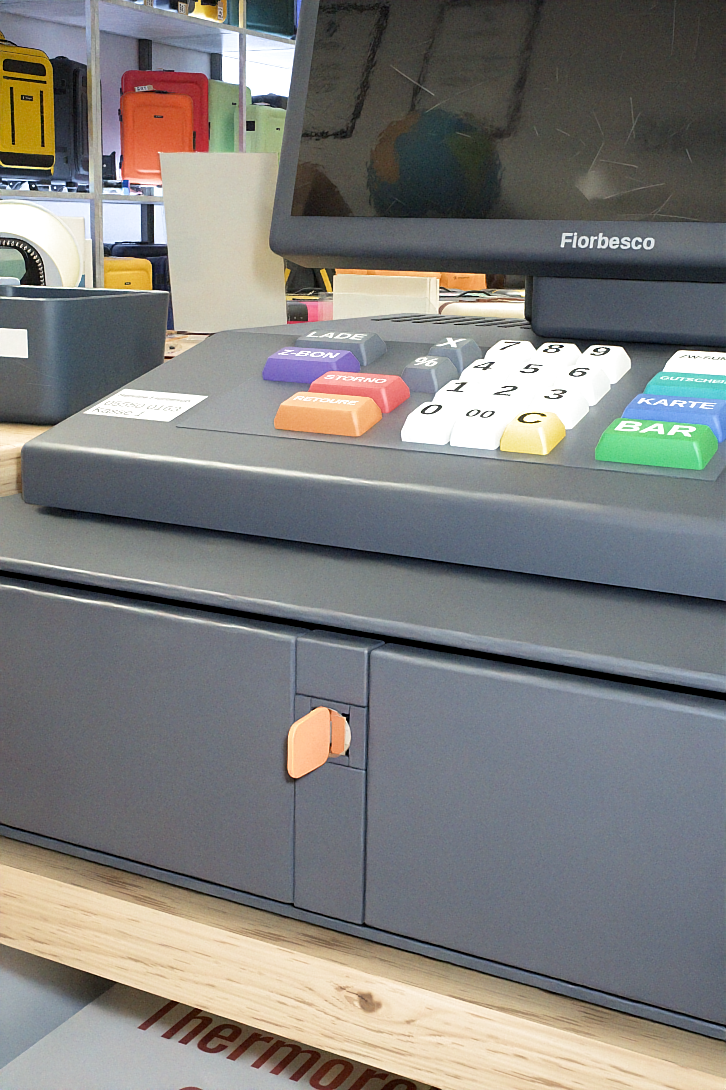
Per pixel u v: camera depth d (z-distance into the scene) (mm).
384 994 418
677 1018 385
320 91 645
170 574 455
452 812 402
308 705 419
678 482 450
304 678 418
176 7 7269
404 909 416
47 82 6565
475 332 671
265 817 434
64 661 462
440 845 406
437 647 617
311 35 650
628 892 380
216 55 8692
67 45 7583
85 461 532
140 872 470
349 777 416
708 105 562
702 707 362
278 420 528
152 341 730
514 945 400
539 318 642
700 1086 374
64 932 477
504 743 390
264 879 439
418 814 407
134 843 462
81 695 461
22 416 672
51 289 772
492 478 468
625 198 575
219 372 599
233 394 570
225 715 434
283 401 556
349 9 641
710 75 562
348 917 426
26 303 653
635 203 573
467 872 403
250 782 434
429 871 409
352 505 480
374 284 1079
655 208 569
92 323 676
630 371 545
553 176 590
